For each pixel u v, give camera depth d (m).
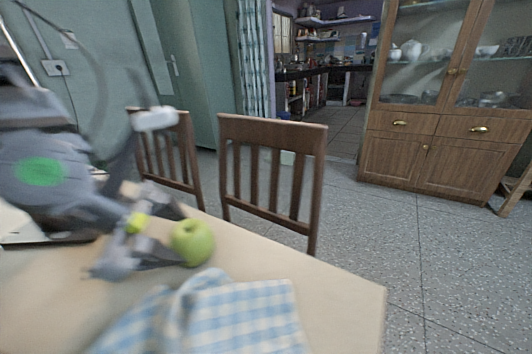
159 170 0.923
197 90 2.219
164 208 0.314
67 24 1.821
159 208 0.312
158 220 0.412
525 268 1.079
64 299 0.278
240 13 1.964
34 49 1.690
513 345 0.801
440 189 1.567
